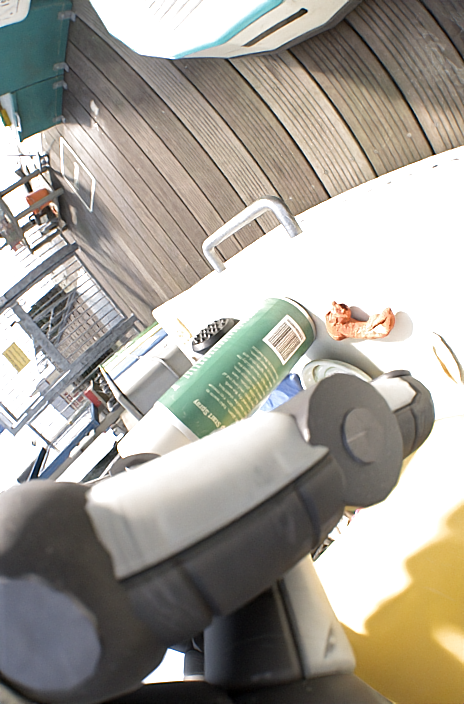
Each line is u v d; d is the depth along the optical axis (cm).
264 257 20.7
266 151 56.7
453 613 6.0
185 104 55.7
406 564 9.9
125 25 20.9
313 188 57.7
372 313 16.9
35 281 235.9
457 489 11.4
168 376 68.4
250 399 18.9
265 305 22.1
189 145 69.4
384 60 22.0
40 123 82.8
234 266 25.3
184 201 94.9
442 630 5.6
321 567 15.1
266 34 20.6
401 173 29.5
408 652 5.6
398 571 9.9
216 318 35.0
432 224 9.6
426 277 12.0
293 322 20.9
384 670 5.5
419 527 11.4
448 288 11.3
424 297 12.9
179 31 20.5
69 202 178.1
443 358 14.3
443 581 7.7
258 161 60.9
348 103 34.2
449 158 20.3
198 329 42.4
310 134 45.7
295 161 54.3
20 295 228.4
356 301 17.2
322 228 15.2
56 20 29.1
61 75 60.7
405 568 9.7
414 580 8.8
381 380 5.8
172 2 15.2
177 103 56.6
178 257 132.7
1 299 213.6
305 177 56.5
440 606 6.7
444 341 13.7
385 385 5.3
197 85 48.0
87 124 85.8
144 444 16.3
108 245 190.3
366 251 13.8
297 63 31.7
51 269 244.1
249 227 84.6
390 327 15.2
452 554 8.5
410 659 5.3
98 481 7.1
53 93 68.8
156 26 20.3
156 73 48.9
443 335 13.5
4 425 224.1
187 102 54.8
